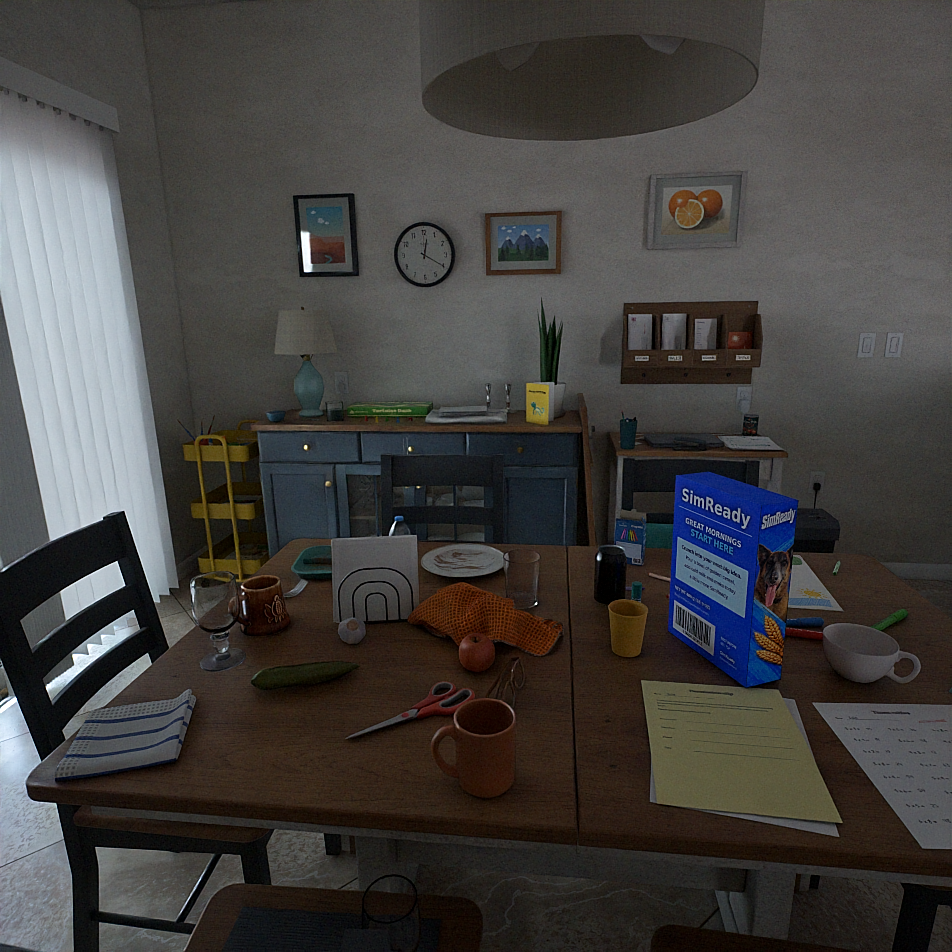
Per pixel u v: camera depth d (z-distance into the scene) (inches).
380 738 36.91
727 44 31.27
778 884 48.27
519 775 33.84
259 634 48.43
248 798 32.55
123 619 109.77
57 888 62.15
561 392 117.90
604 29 29.46
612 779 33.45
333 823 31.91
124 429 110.90
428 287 124.68
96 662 53.40
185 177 124.76
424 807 31.78
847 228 113.55
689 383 123.15
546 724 37.91
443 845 53.92
